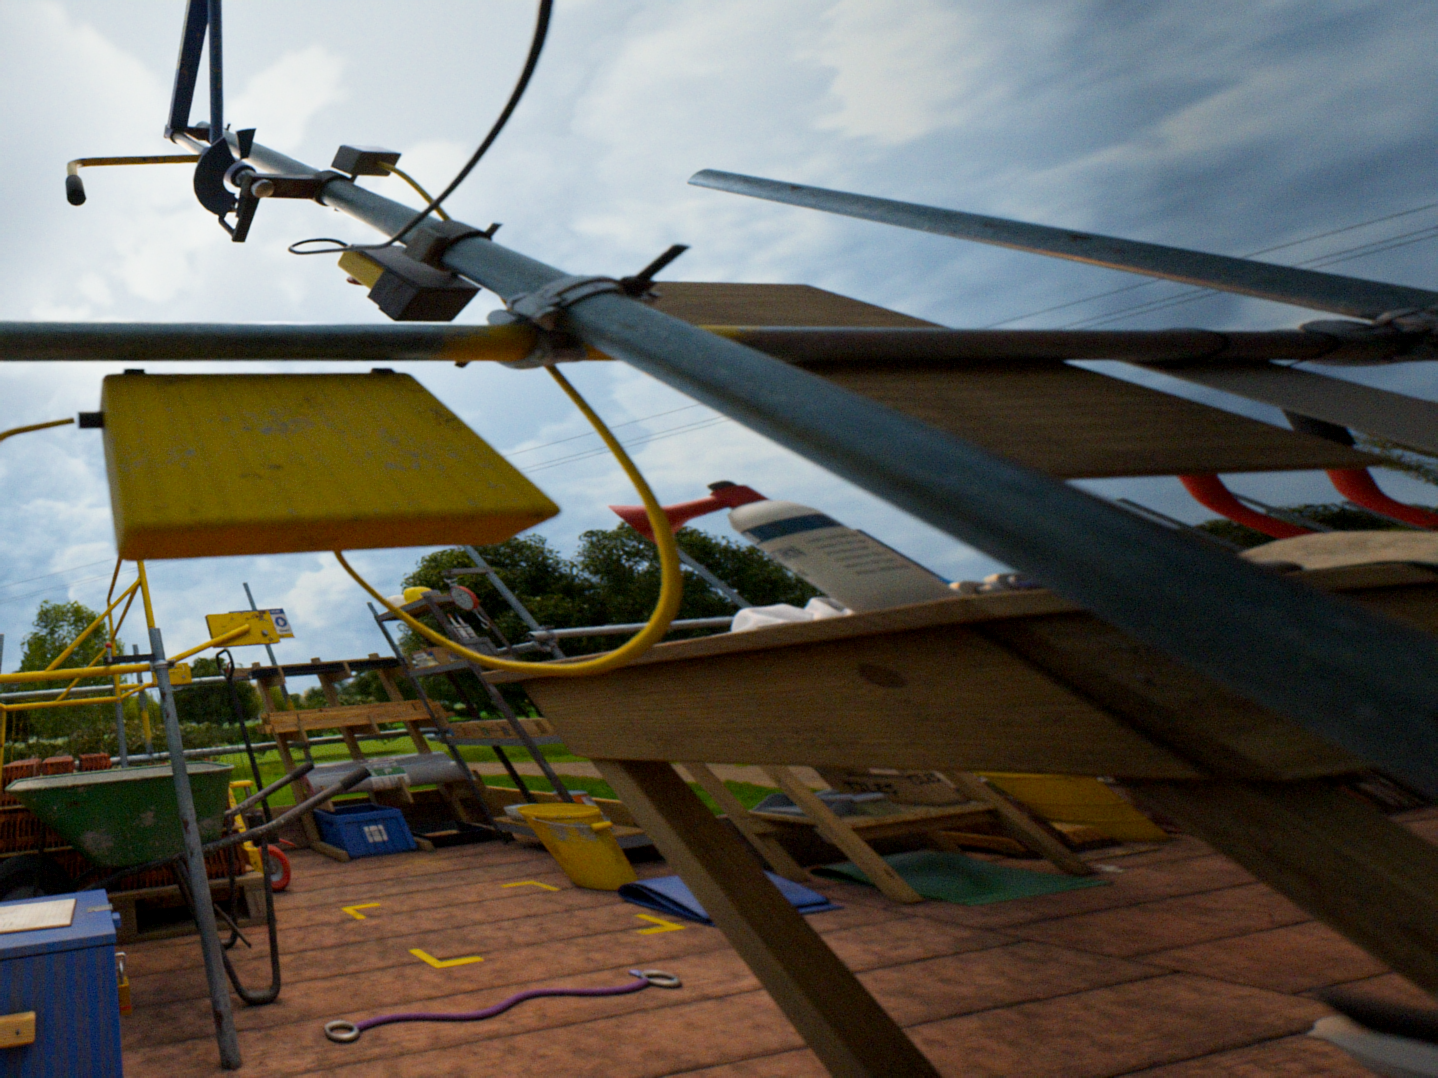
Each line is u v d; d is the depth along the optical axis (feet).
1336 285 1.900
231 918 5.439
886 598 1.286
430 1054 3.376
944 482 0.736
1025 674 1.070
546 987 4.027
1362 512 144.905
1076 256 2.385
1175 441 1.344
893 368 1.628
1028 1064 2.847
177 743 5.028
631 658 1.074
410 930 5.285
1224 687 0.992
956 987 3.569
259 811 9.401
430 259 1.716
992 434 1.318
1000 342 1.576
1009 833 5.812
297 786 9.494
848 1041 1.359
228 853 5.889
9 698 10.759
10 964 2.996
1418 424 1.516
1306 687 0.522
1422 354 1.779
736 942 1.570
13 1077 2.665
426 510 0.960
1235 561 0.576
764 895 1.601
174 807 5.187
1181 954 3.706
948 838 6.166
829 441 0.843
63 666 157.575
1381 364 1.857
